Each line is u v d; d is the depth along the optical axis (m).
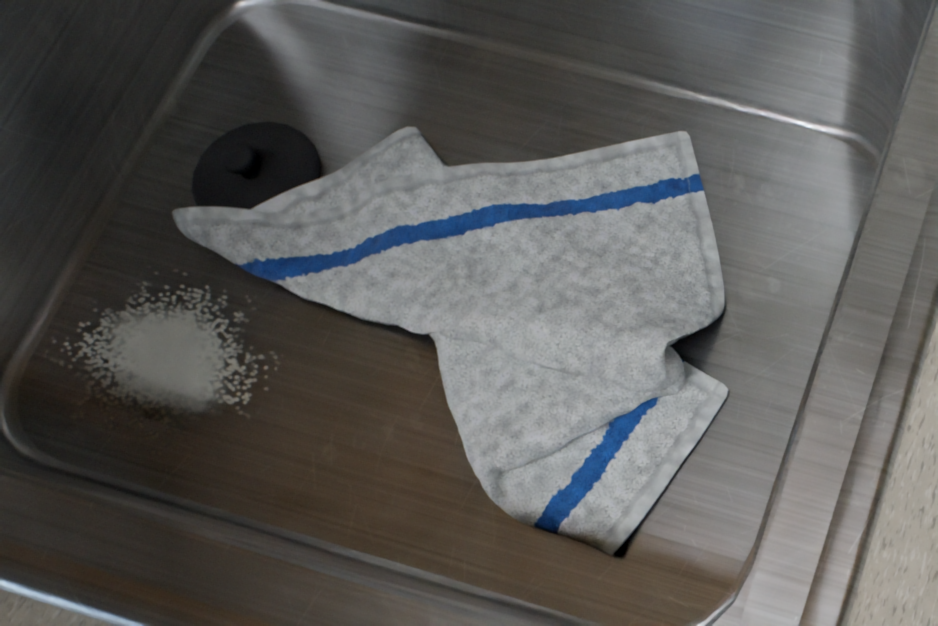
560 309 0.546
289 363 0.580
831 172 0.616
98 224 0.605
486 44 0.643
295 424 0.569
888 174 0.394
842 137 0.622
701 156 0.620
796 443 0.361
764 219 0.607
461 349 0.569
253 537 0.423
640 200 0.605
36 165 0.561
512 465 0.534
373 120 0.628
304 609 0.344
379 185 0.590
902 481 0.360
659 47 0.601
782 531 0.352
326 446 0.565
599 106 0.631
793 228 0.605
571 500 0.542
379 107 0.631
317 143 0.623
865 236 0.386
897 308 0.377
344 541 0.549
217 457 0.563
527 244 0.578
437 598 0.358
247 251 0.576
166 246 0.602
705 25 0.571
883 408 0.363
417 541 0.549
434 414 0.570
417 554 0.547
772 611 0.344
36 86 0.550
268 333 0.585
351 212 0.595
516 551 0.547
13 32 0.531
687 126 0.626
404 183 0.590
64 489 0.360
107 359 0.581
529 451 0.535
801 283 0.594
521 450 0.533
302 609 0.344
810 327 0.586
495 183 0.596
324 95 0.634
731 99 0.626
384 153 0.606
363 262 0.580
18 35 0.534
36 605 0.348
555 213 0.597
